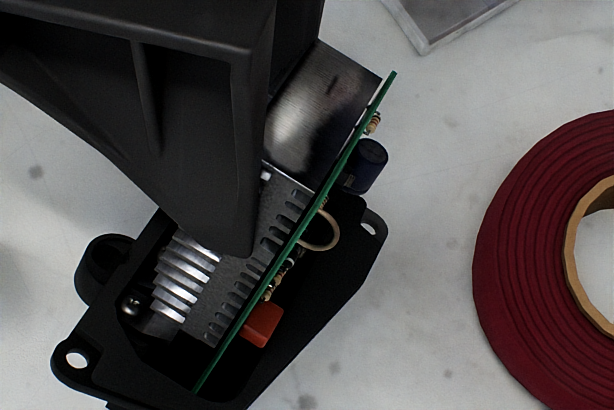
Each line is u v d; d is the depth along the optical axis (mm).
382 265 491
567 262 456
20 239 484
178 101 290
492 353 484
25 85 285
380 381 478
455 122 510
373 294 487
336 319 483
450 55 518
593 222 502
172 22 258
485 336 485
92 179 492
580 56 522
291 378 476
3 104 499
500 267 459
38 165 493
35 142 495
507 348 457
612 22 528
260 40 260
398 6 508
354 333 482
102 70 288
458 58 518
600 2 530
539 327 455
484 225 473
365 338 482
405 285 489
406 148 505
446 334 485
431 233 496
